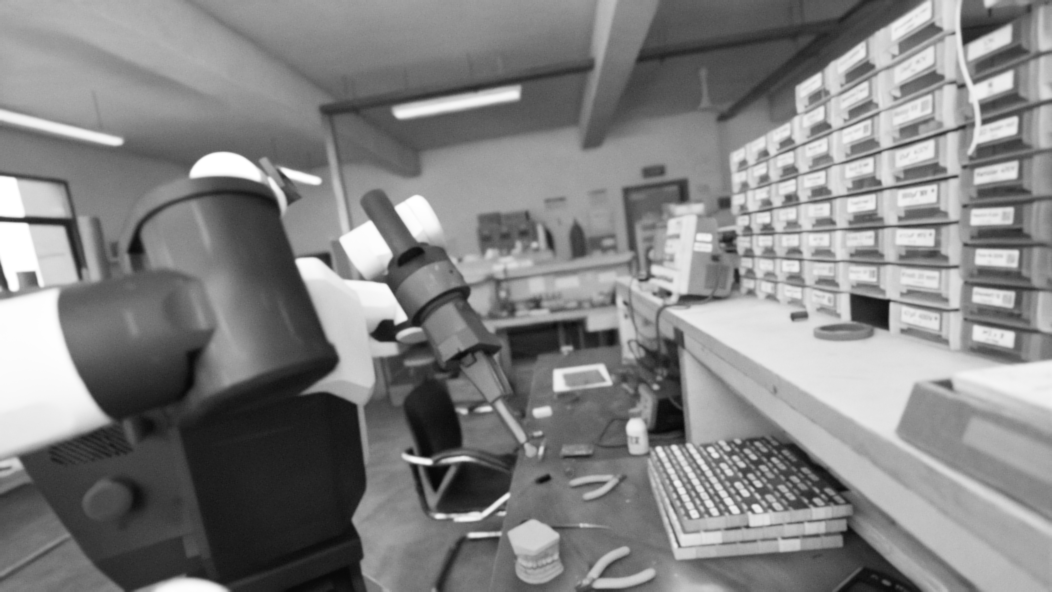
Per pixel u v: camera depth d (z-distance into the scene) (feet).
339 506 1.644
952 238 1.784
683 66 18.351
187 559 1.470
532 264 15.872
